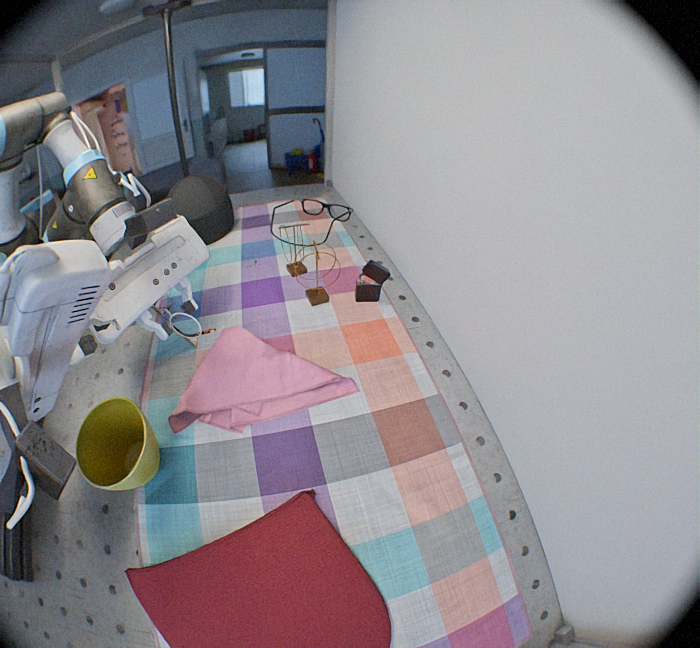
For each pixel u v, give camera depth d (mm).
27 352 107
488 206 238
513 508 227
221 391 311
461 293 325
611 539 104
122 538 190
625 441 116
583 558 127
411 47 228
